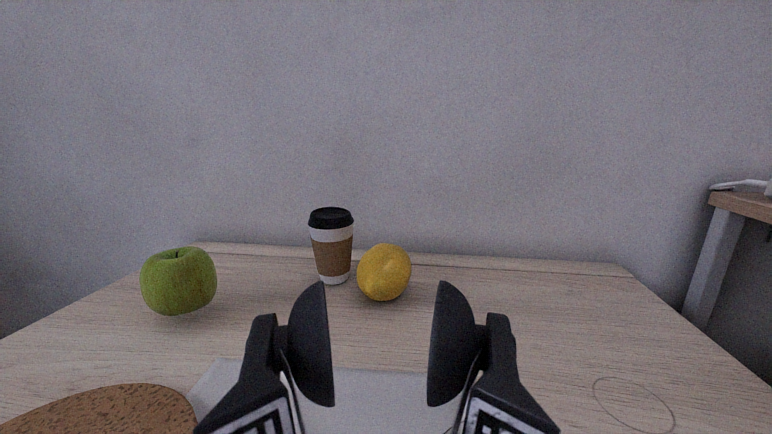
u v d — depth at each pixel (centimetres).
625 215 51.5
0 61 58.4
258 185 58.8
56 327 37.9
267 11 49.5
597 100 47.0
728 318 54.3
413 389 28.9
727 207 45.4
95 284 71.9
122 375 30.8
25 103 60.3
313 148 55.2
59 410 26.0
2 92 60.2
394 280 39.4
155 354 33.4
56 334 36.7
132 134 59.2
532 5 44.6
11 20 55.7
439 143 52.0
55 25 54.9
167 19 52.0
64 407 26.2
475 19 46.0
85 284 72.3
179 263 34.8
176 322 38.6
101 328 37.6
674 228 51.0
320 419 26.1
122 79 56.2
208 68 53.5
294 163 56.5
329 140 54.4
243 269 51.9
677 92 45.4
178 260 35.0
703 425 25.7
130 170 61.6
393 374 30.6
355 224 58.5
